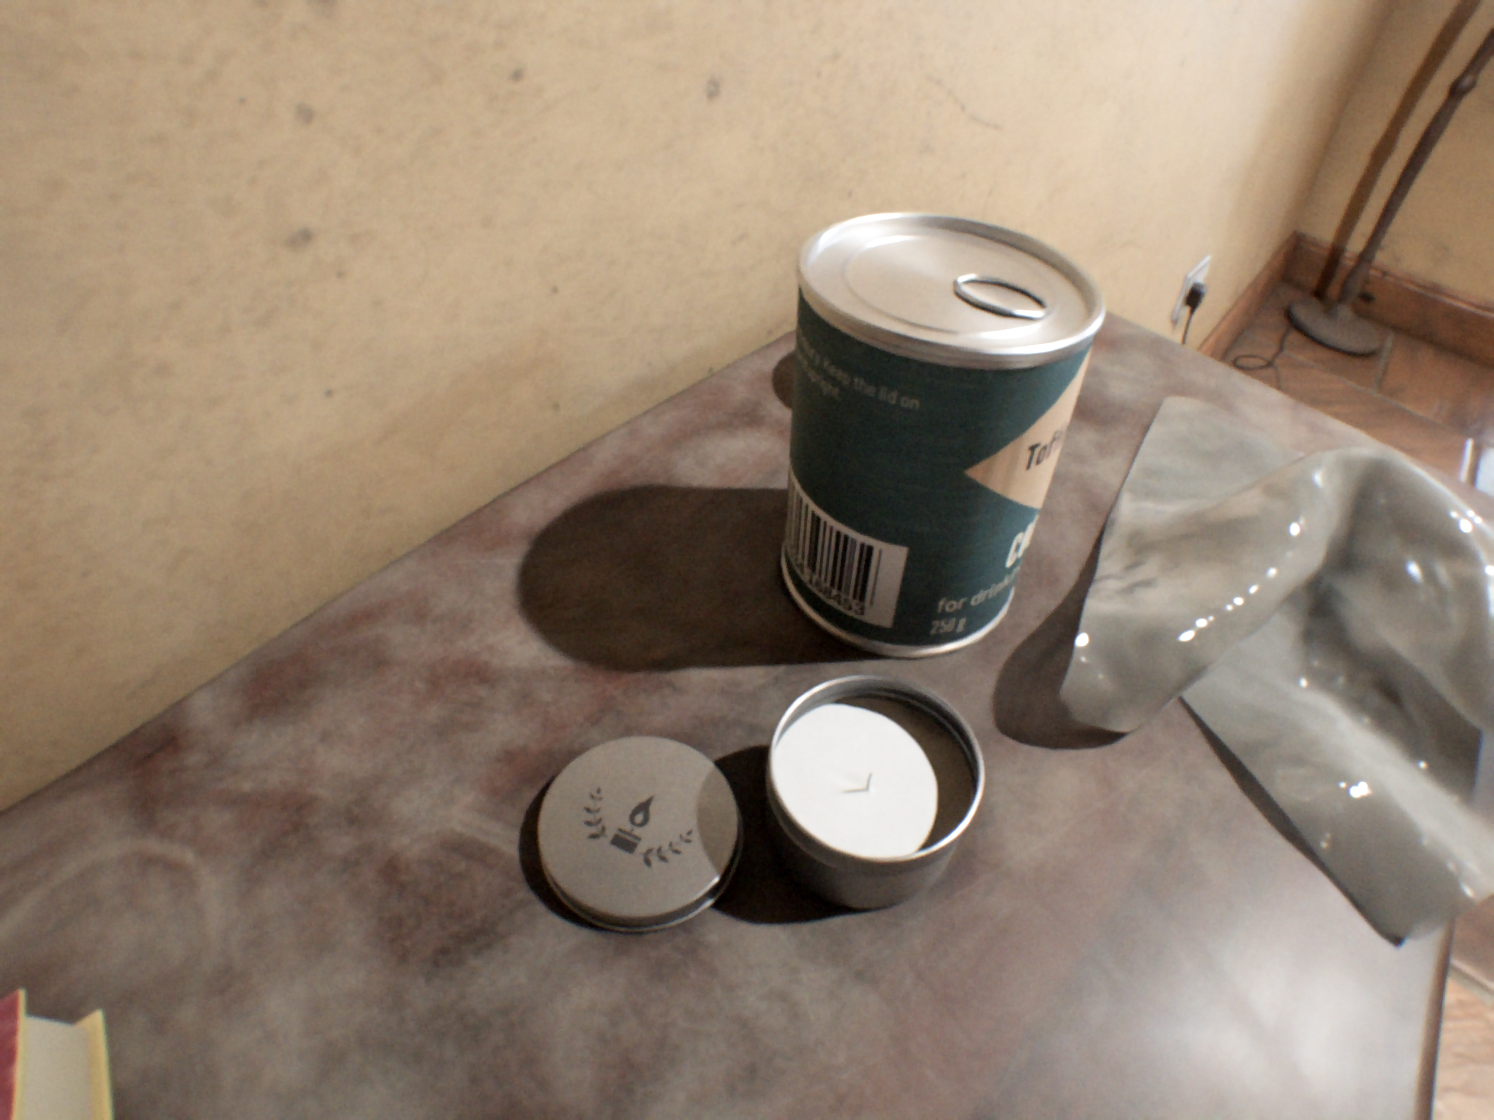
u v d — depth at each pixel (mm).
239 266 209
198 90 176
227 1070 157
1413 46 1816
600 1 252
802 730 211
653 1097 161
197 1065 157
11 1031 139
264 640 280
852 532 227
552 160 276
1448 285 2026
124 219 178
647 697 243
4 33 146
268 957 177
